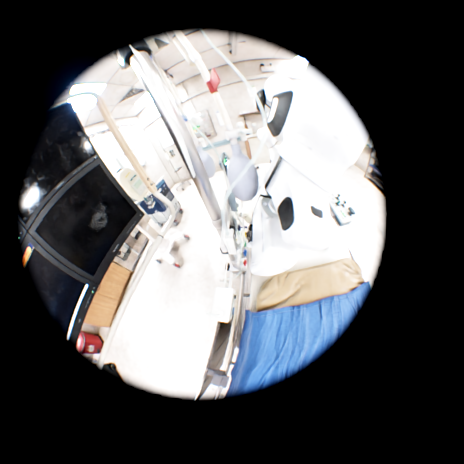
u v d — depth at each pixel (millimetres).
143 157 2441
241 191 141
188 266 1318
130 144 2087
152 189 532
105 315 757
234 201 231
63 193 175
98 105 182
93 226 291
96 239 299
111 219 367
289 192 78
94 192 294
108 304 895
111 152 1632
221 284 1001
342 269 120
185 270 1288
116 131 304
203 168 139
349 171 892
